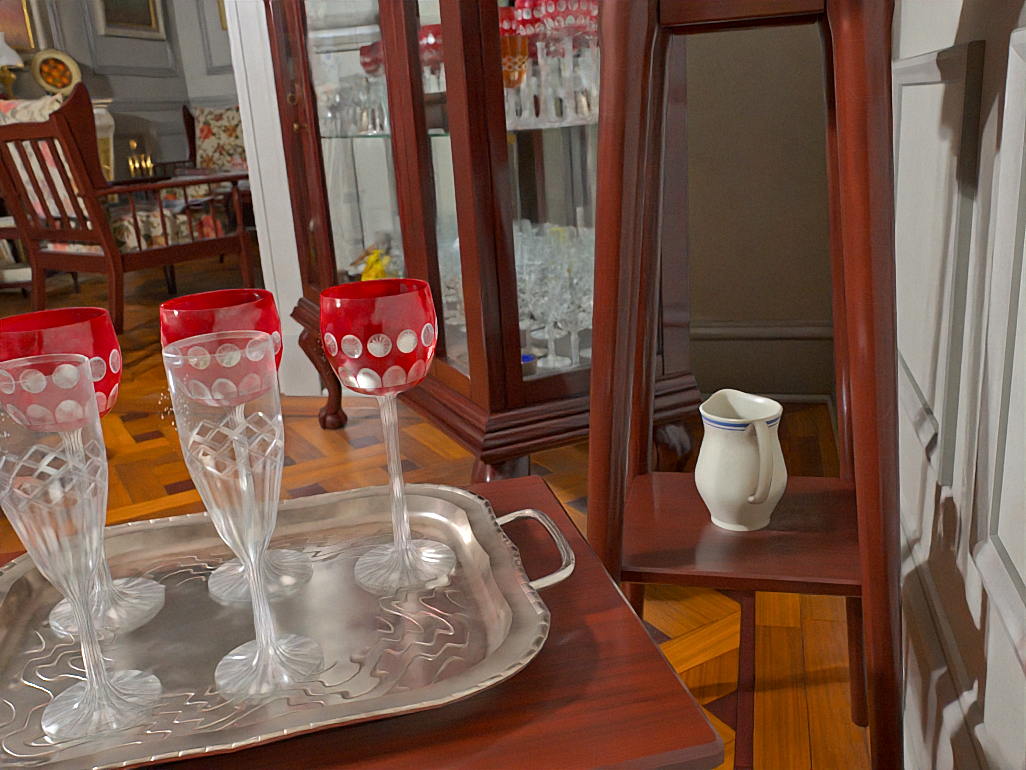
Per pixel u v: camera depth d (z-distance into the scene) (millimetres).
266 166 2669
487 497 765
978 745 845
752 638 1412
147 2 6991
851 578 856
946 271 1059
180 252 4085
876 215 768
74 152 3646
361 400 2757
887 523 817
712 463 950
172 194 6861
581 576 626
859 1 736
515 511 676
